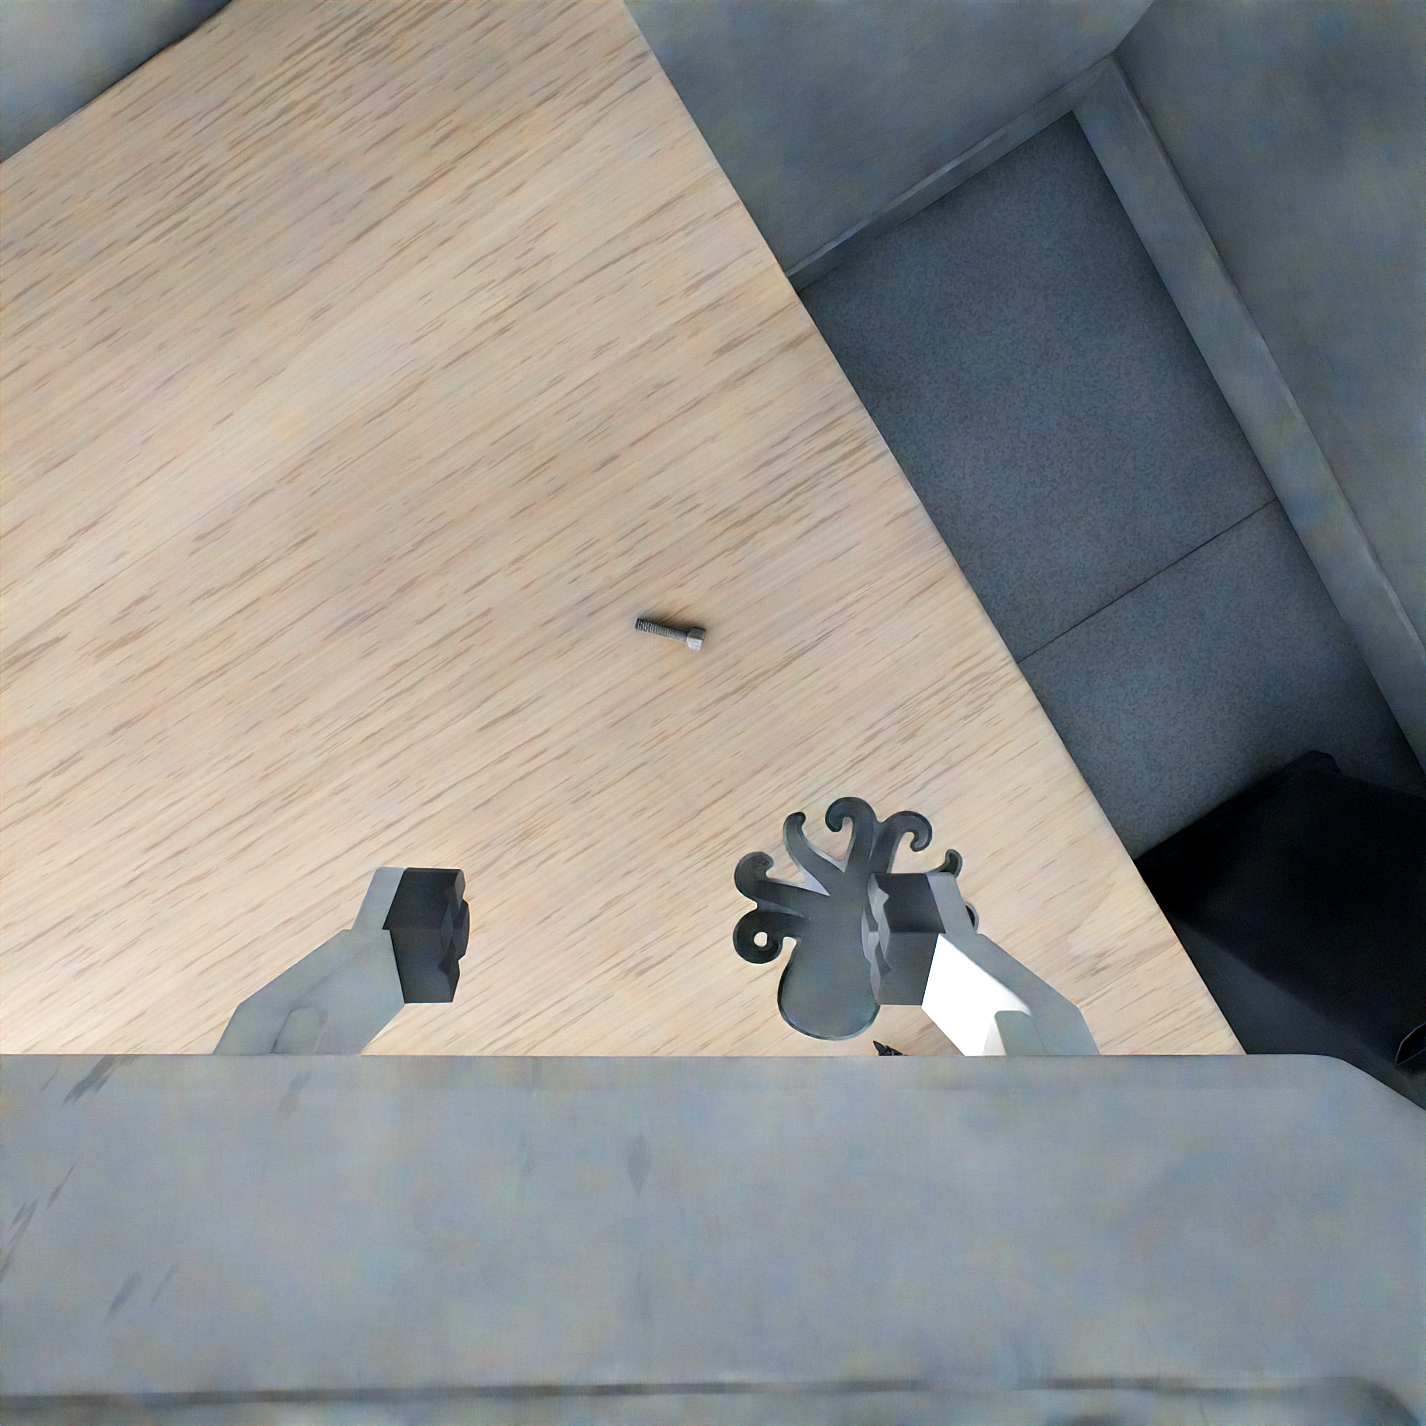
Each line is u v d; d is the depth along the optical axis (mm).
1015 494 1010
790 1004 277
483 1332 90
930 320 982
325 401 250
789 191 677
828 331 981
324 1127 107
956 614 263
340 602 257
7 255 243
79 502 252
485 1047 277
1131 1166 107
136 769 262
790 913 273
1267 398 941
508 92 241
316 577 256
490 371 250
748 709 265
